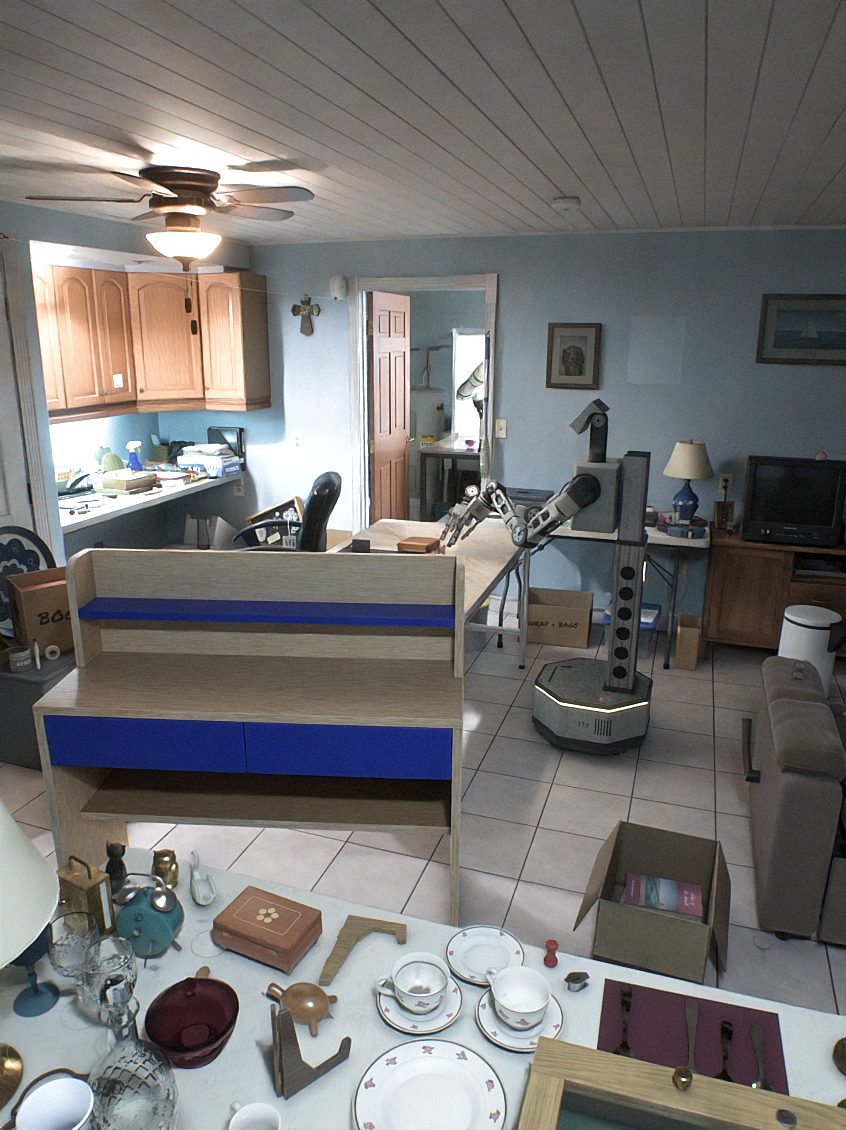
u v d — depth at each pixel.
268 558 2.350
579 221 4.029
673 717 3.707
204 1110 1.022
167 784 2.471
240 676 2.293
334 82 1.803
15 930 0.917
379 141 2.372
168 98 1.918
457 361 6.626
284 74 1.746
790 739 2.217
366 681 2.266
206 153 2.521
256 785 2.471
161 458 5.492
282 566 2.355
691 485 4.536
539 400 4.693
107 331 4.570
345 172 2.835
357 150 2.492
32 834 2.801
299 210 3.720
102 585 2.401
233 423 5.406
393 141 2.372
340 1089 1.056
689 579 4.680
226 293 4.814
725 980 2.174
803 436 4.275
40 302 4.073
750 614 4.179
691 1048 1.105
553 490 4.807
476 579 3.257
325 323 5.002
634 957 2.102
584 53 1.600
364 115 2.083
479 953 1.292
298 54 1.617
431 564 2.330
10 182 2.954
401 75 1.753
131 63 1.659
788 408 4.264
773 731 2.346
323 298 4.963
